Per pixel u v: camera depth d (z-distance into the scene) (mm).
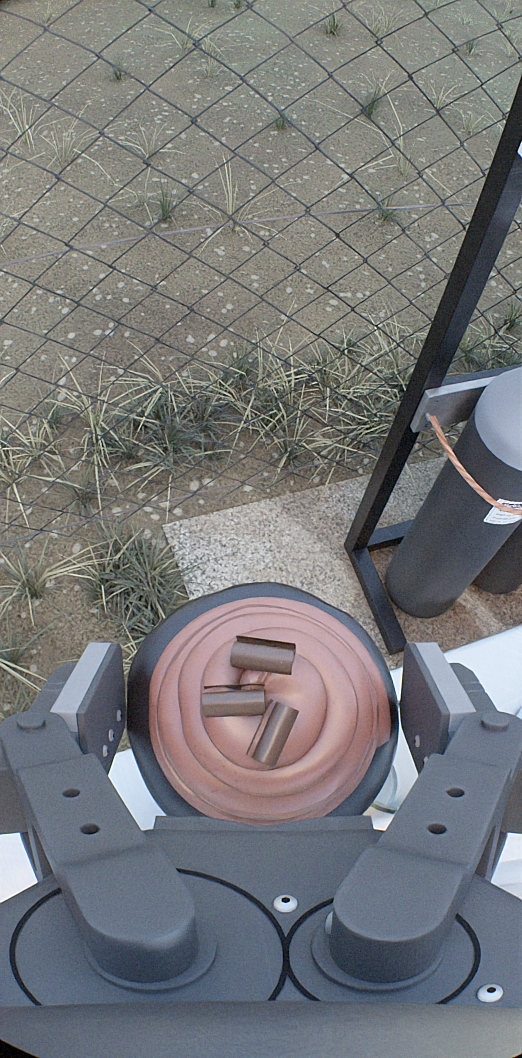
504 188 614
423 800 90
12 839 257
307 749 139
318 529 1347
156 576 1224
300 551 1322
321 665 147
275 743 135
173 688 151
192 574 1278
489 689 309
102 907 65
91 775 95
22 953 66
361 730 148
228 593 172
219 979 65
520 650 319
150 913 65
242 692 138
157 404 1403
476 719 121
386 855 75
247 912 76
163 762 150
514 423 809
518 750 110
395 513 1381
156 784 154
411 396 924
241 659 139
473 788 92
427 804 89
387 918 65
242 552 1309
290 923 74
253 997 62
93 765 97
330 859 86
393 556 1279
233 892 80
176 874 72
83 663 146
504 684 311
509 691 309
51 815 85
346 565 1317
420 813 87
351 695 146
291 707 137
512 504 908
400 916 65
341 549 1332
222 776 140
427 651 153
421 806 88
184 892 69
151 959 62
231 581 1279
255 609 161
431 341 835
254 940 71
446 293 772
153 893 68
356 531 1251
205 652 149
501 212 643
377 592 1263
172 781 149
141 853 75
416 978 63
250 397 1413
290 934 72
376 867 73
